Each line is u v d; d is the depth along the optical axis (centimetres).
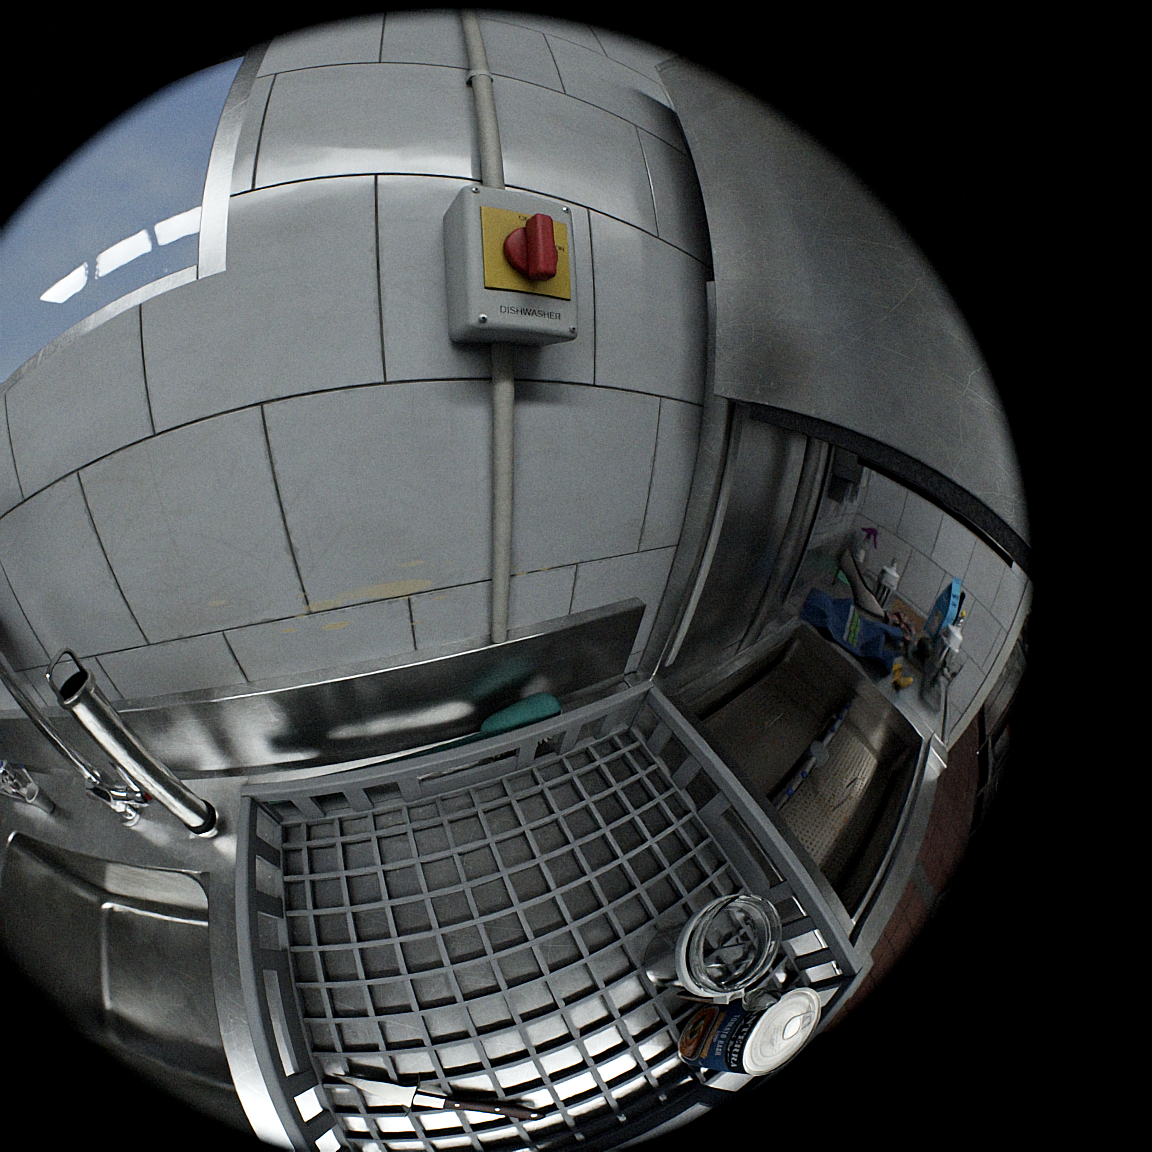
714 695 52.5
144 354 15.7
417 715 41.3
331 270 17.8
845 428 13.4
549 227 13.1
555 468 32.0
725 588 46.3
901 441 8.2
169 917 31.2
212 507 24.4
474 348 24.2
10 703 21.5
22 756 23.8
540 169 14.8
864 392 10.1
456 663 38.4
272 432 23.2
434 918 23.6
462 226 14.5
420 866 28.6
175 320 15.4
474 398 26.5
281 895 24.0
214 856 27.1
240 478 24.1
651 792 33.3
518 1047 11.1
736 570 45.0
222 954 16.7
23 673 21.6
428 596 35.4
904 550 53.3
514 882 27.5
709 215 13.9
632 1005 12.8
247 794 27.0
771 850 17.3
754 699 57.4
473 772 35.5
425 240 18.1
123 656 27.3
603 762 38.0
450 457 28.7
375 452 26.7
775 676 61.5
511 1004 15.2
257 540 27.2
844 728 42.0
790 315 13.5
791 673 60.6
